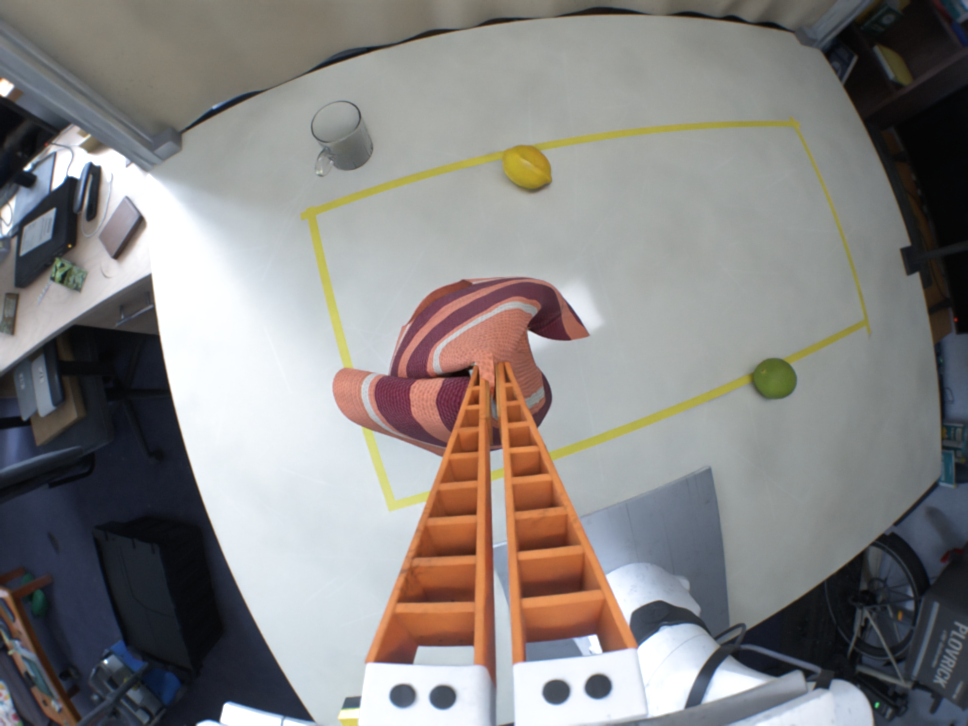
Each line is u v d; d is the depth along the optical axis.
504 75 0.518
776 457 0.527
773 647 1.416
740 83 0.529
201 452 0.506
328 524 0.511
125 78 0.334
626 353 0.521
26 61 0.163
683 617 0.379
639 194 0.522
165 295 0.505
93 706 1.314
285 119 0.510
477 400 0.138
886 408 0.535
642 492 0.521
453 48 0.516
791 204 0.529
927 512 1.010
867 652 1.007
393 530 0.513
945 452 0.764
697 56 0.527
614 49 0.523
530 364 0.249
